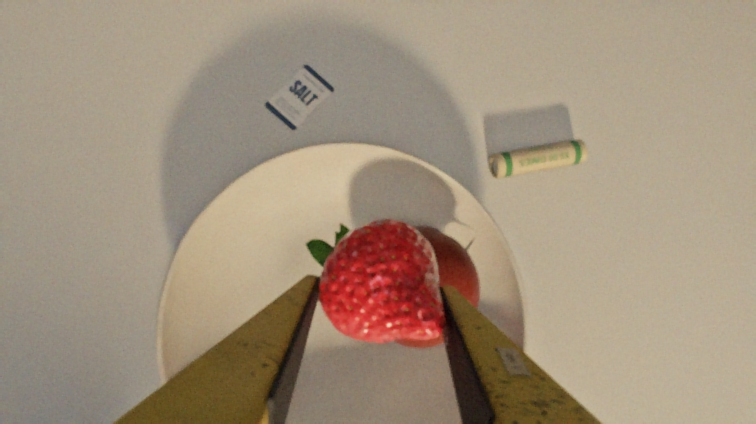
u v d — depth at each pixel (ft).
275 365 0.326
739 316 1.172
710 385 1.132
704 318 1.159
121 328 0.986
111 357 0.974
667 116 1.242
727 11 1.323
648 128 1.228
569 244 1.146
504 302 0.981
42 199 1.009
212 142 1.076
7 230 0.990
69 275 0.990
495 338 0.399
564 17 1.252
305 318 0.417
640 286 1.151
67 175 1.023
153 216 1.032
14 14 1.067
